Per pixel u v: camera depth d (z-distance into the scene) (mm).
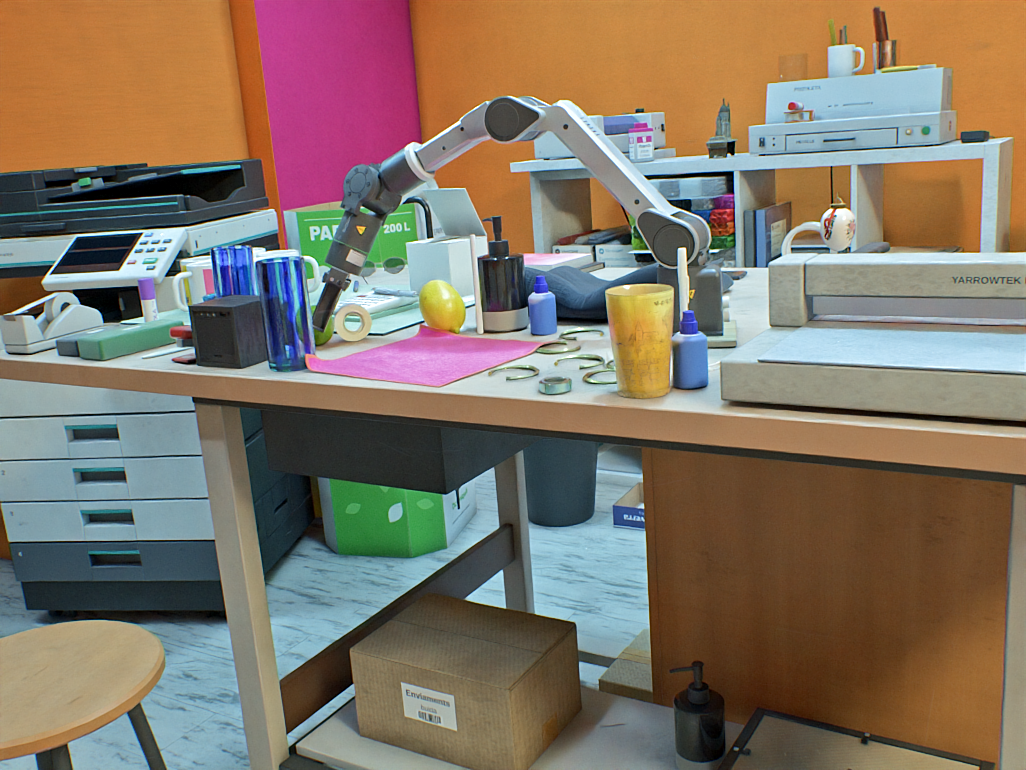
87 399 2627
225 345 1414
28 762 2188
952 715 1477
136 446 2639
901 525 1447
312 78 3800
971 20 3239
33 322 1641
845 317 1177
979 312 1076
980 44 3242
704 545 1617
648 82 3832
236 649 1609
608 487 3592
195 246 2598
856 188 2952
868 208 3103
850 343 1044
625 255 3426
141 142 3410
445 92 4295
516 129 1355
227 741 2209
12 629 2833
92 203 2597
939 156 2817
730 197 3129
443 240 1967
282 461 2075
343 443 1975
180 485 2648
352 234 1487
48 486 2709
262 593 1588
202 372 1407
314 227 2920
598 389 1148
